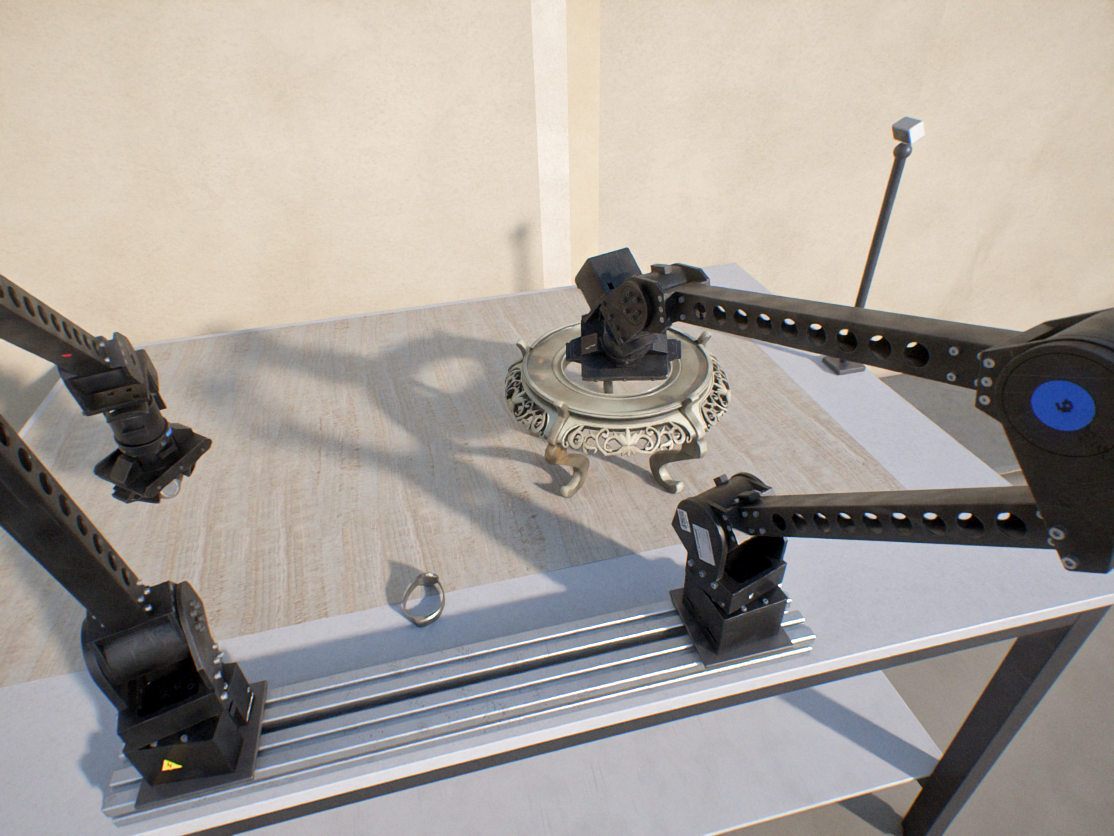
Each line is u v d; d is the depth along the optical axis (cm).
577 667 74.3
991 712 106.3
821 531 57.4
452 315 158.4
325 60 139.2
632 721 77.8
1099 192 237.1
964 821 138.0
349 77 141.9
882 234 114.6
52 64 129.9
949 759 118.0
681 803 121.1
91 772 71.4
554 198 167.1
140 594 57.9
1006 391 36.9
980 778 116.8
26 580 94.3
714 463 108.6
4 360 160.4
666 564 91.3
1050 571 87.7
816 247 193.2
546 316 155.8
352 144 149.6
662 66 154.8
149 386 84.4
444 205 162.0
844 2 155.8
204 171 146.2
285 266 162.0
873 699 136.0
